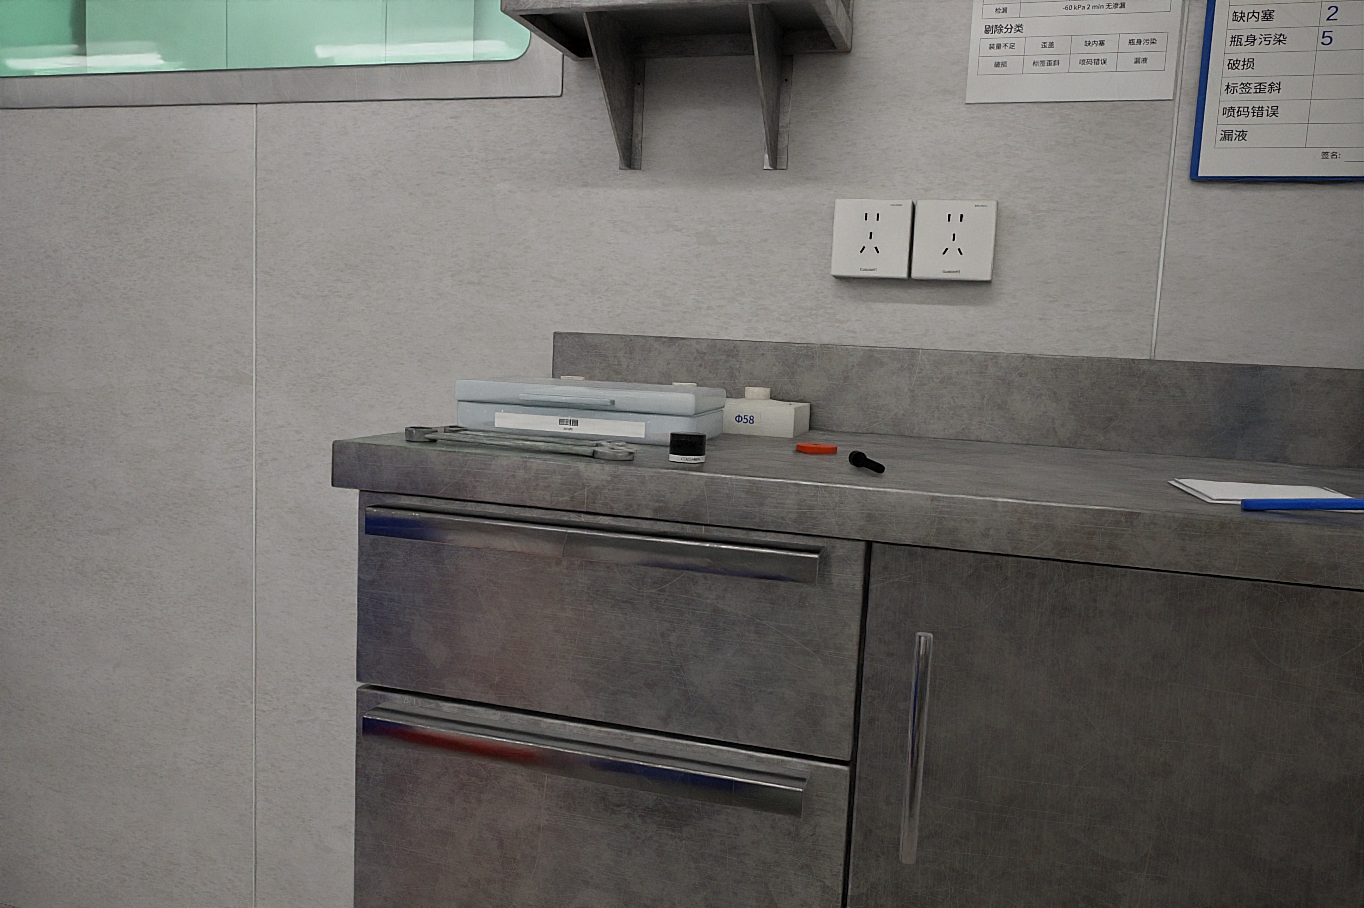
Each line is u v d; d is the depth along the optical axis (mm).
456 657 899
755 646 820
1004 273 1175
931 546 754
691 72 1256
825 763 814
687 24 1207
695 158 1264
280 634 1508
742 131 1245
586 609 859
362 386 1429
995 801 777
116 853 1638
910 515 756
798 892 829
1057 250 1156
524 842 897
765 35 1130
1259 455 1095
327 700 1495
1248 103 1077
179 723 1578
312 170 1420
